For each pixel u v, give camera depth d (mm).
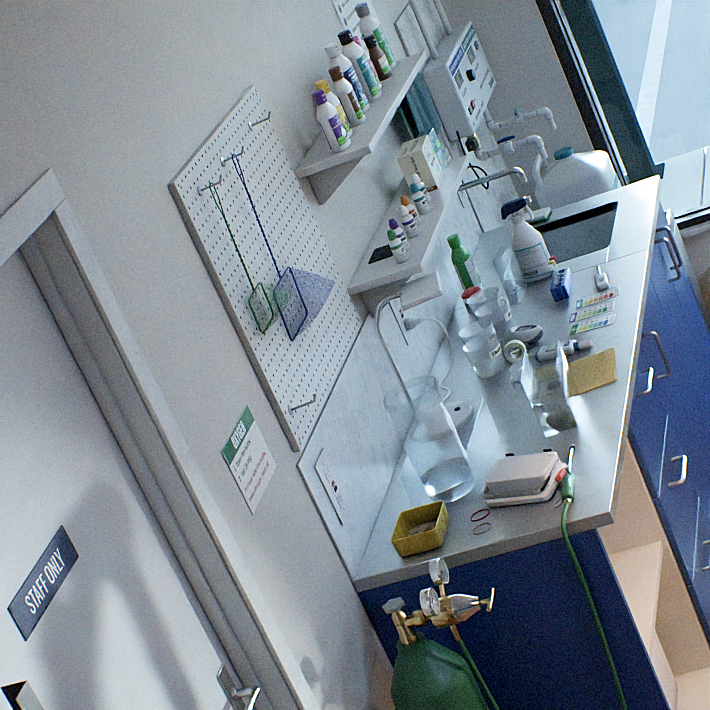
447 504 4142
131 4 3779
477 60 6003
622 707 3964
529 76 6213
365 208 4815
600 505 3834
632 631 3913
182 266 3651
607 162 6090
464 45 5897
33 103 3253
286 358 3971
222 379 3676
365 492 4207
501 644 3991
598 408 4267
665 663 4478
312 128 4608
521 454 4217
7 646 2827
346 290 4446
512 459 4061
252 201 3978
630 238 5196
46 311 3249
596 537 3829
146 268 3496
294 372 3990
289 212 4238
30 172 3172
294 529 3794
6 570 2889
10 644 2837
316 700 3650
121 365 3296
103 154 3461
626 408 4222
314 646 3717
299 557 3777
